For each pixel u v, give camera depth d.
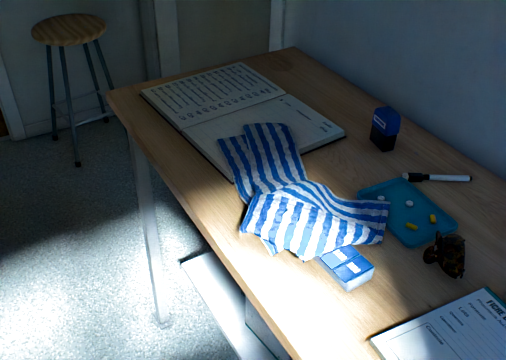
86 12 2.416
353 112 1.141
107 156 2.485
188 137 1.034
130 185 2.309
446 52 0.984
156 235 1.468
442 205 0.892
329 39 1.287
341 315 0.704
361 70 1.217
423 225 0.846
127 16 2.530
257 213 0.799
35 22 2.322
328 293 0.734
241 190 0.908
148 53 2.625
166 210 2.177
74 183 2.315
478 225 0.852
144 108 1.143
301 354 0.655
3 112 2.471
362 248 0.806
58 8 2.341
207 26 2.795
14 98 2.464
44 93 2.528
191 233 2.068
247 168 0.939
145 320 1.731
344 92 1.215
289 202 0.806
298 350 0.659
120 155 2.493
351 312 0.708
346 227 0.785
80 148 2.536
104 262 1.937
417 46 1.043
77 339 1.669
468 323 0.683
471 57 0.938
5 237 2.036
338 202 0.887
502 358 0.642
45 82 2.500
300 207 0.801
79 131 2.658
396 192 0.914
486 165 0.983
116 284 1.853
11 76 2.400
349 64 1.249
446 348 0.652
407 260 0.787
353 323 0.694
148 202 1.382
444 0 0.952
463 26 0.933
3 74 2.364
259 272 0.764
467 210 0.882
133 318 1.737
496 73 0.903
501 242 0.821
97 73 2.614
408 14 1.038
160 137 1.051
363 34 1.173
